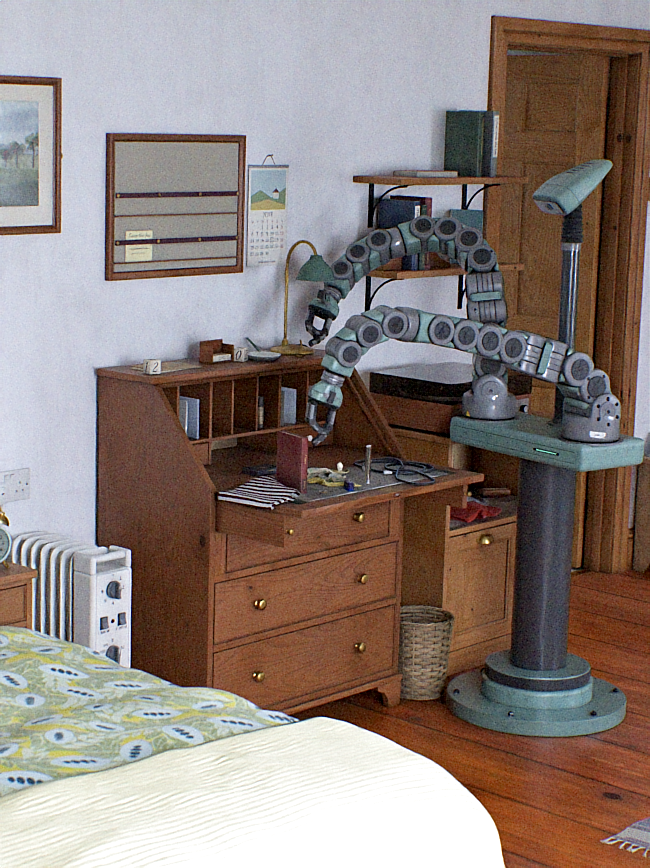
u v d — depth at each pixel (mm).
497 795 4845
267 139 5503
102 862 2474
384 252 5572
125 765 2786
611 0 6709
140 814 2625
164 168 5197
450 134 6054
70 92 4930
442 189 6144
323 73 5643
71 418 5090
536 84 7154
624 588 7018
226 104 5359
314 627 5242
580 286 7123
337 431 5585
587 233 7076
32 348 4955
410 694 5599
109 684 3302
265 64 5454
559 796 4851
